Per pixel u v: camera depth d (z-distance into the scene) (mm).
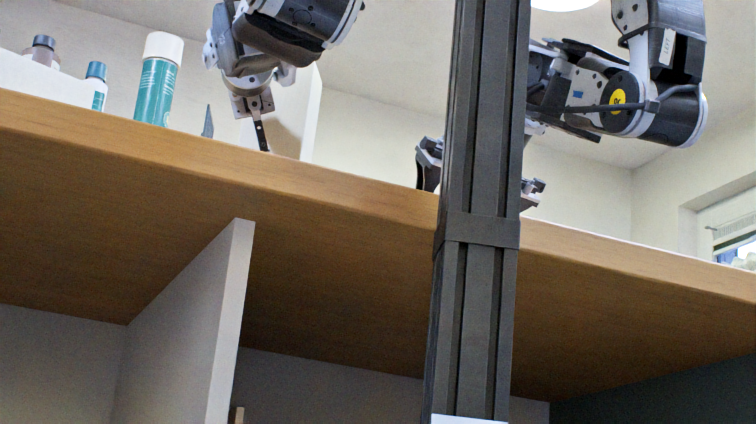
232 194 1082
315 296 1407
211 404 1080
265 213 1126
